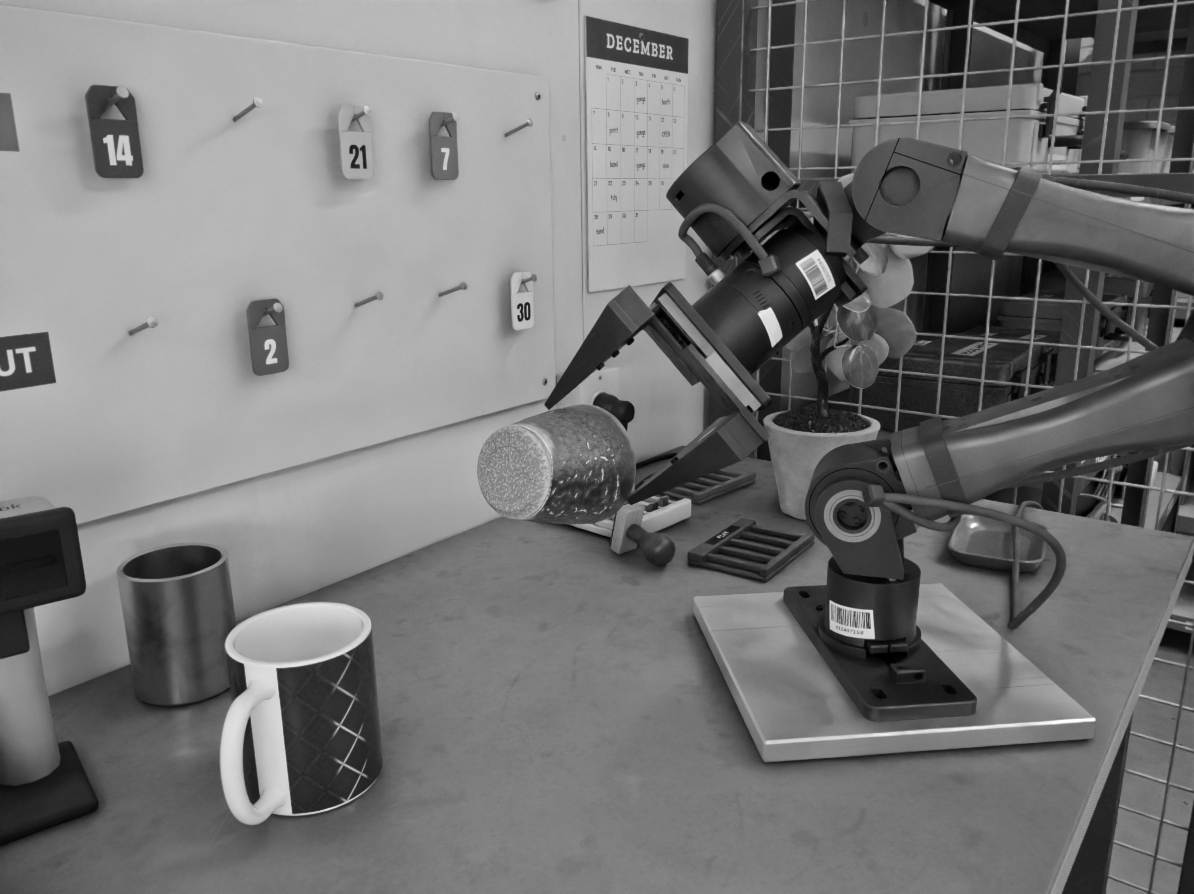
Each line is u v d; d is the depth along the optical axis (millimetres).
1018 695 622
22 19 586
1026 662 665
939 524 618
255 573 796
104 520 686
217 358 725
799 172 1205
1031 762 578
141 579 626
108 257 649
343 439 833
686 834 517
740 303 605
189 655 643
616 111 1088
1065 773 567
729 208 610
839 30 1523
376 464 884
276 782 528
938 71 1907
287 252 760
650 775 570
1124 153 1515
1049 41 2397
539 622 774
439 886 480
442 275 898
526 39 959
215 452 735
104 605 696
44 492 638
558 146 1022
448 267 902
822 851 502
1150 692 2378
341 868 493
